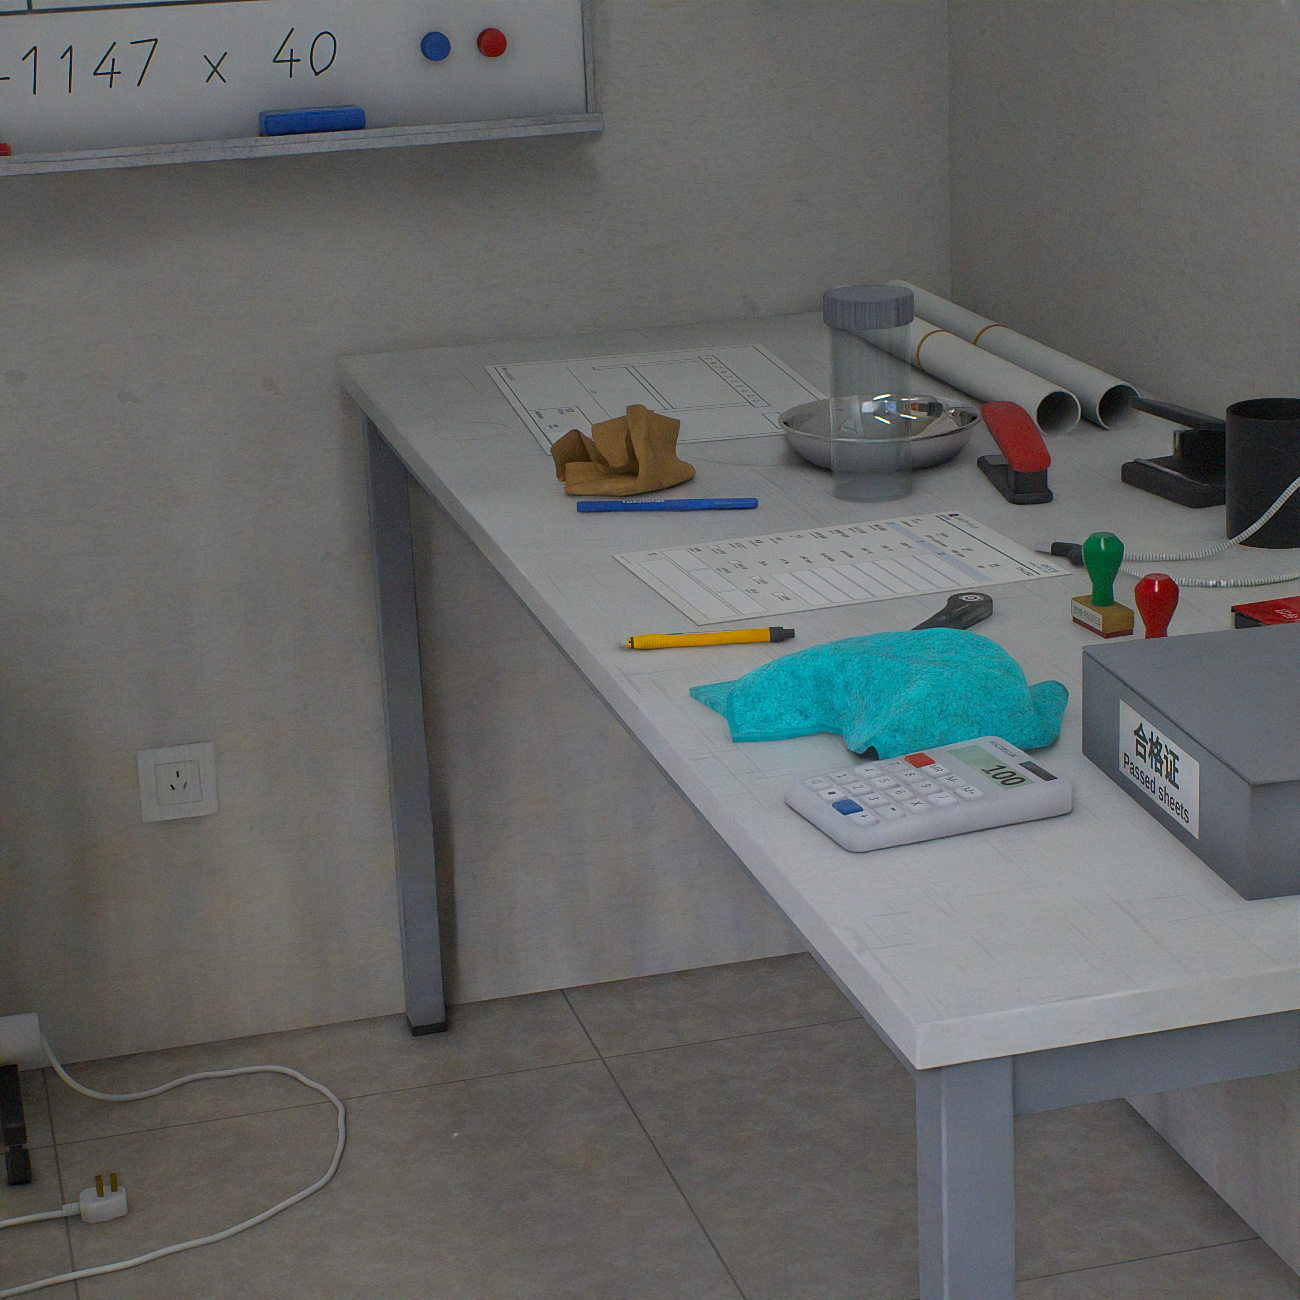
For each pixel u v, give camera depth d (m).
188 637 3.112
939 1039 1.399
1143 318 2.736
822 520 2.317
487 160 3.051
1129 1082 1.471
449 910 3.284
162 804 3.148
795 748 1.788
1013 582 2.120
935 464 2.470
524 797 3.269
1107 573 1.979
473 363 2.991
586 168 3.082
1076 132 2.838
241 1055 3.214
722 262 3.152
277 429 3.073
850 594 2.106
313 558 3.124
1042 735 1.753
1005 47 2.991
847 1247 2.742
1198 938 1.479
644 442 2.407
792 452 2.547
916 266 3.213
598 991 3.337
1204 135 2.564
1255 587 2.081
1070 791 1.653
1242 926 1.492
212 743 3.145
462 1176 2.914
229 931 3.220
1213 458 2.351
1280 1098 2.649
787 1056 3.148
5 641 3.060
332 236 3.030
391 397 2.846
